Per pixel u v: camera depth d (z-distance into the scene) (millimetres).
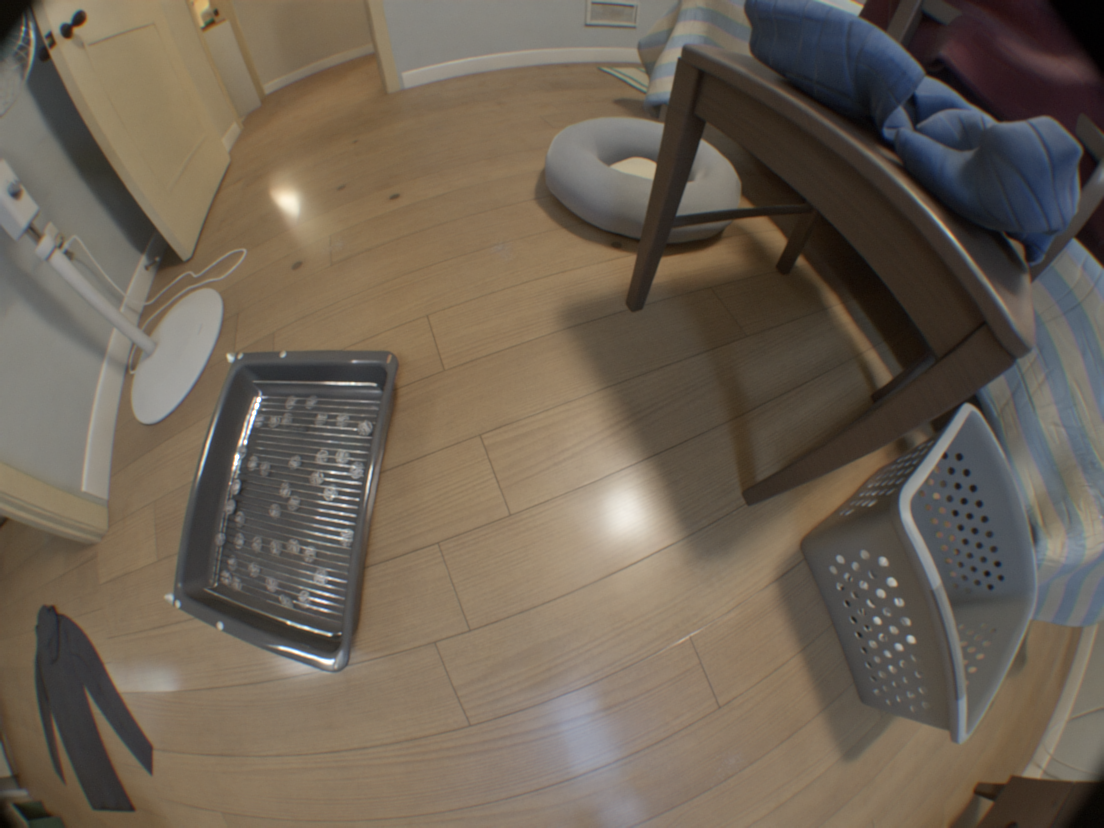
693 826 314
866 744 329
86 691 283
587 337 620
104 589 406
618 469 533
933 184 128
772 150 242
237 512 498
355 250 722
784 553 478
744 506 508
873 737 331
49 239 213
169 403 562
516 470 533
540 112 1005
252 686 388
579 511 510
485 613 457
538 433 554
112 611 391
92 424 478
